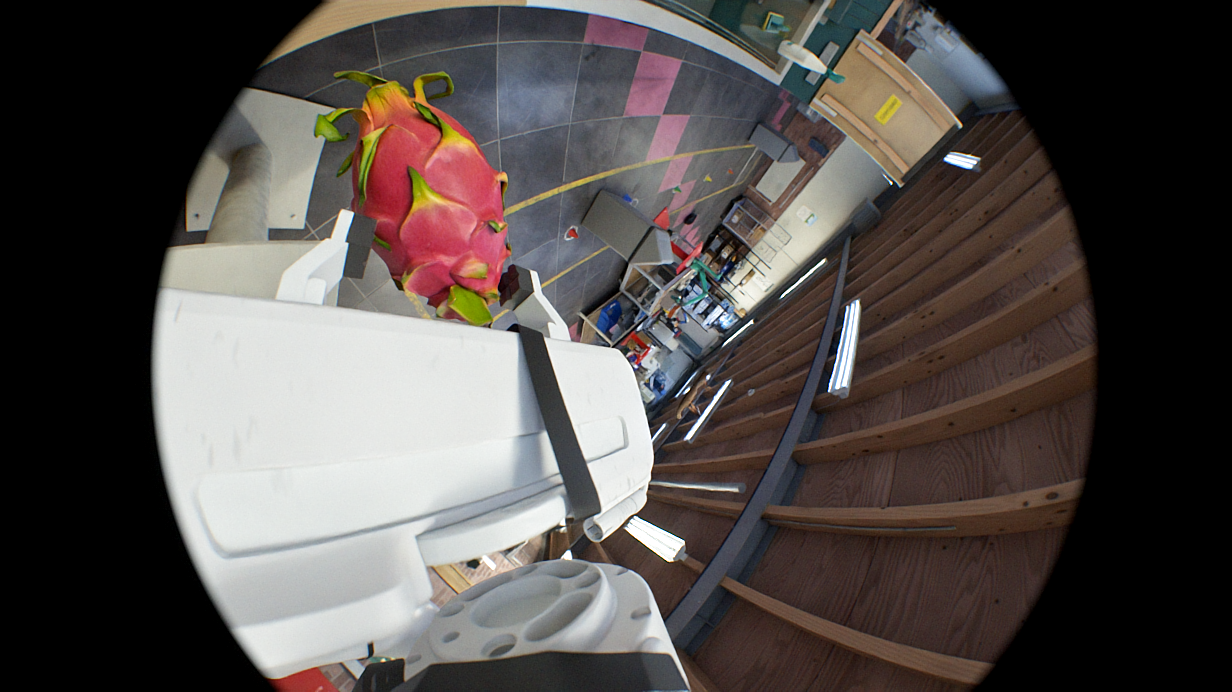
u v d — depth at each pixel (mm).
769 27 346
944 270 1348
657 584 2123
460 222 87
